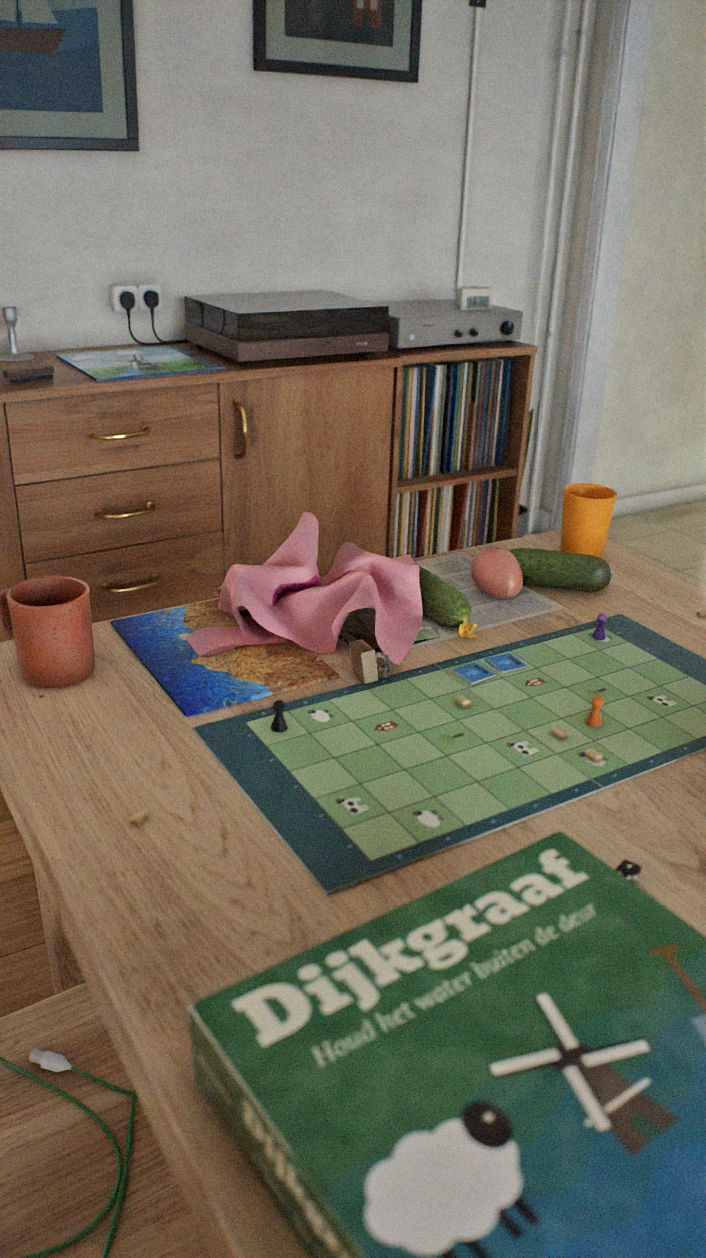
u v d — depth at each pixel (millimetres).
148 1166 822
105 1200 792
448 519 2897
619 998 550
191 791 824
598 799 833
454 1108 482
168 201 2446
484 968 569
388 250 2826
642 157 3166
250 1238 480
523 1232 424
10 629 1011
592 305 3126
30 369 2083
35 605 996
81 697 958
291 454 2432
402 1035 522
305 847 759
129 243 2439
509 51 2762
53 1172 812
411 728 922
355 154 2652
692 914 706
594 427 3343
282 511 2486
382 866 742
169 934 672
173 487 2301
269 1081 493
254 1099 483
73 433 2123
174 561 2382
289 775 846
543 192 3022
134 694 967
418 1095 488
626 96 2857
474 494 2907
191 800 813
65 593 1000
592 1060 511
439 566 1294
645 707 972
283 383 2340
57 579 994
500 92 2802
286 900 708
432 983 557
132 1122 856
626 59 2803
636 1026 532
